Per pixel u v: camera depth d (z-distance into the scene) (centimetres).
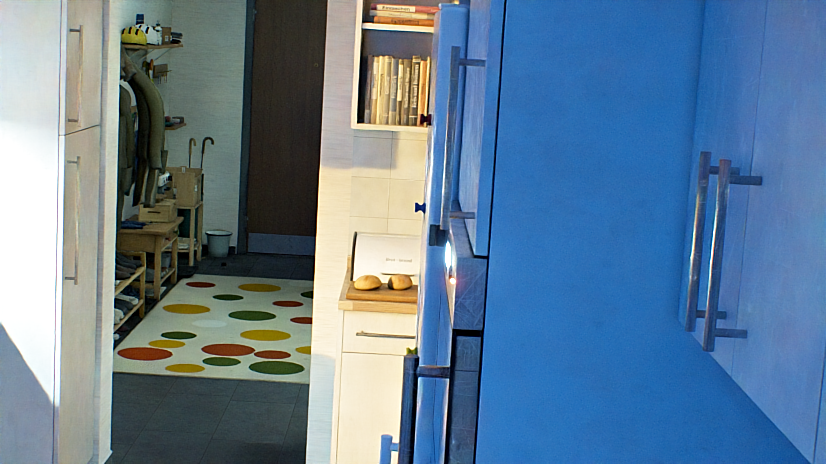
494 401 177.0
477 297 175.1
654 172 172.4
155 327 788.8
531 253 174.0
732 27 153.7
